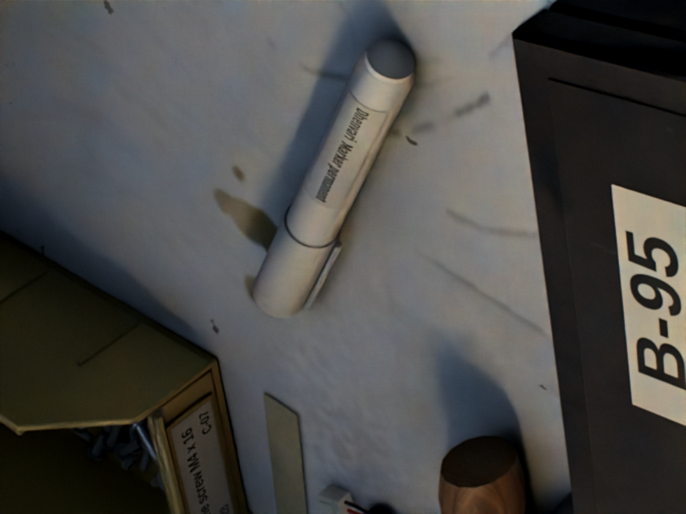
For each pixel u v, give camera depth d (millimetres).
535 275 467
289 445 624
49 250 688
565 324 314
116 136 596
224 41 516
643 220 282
